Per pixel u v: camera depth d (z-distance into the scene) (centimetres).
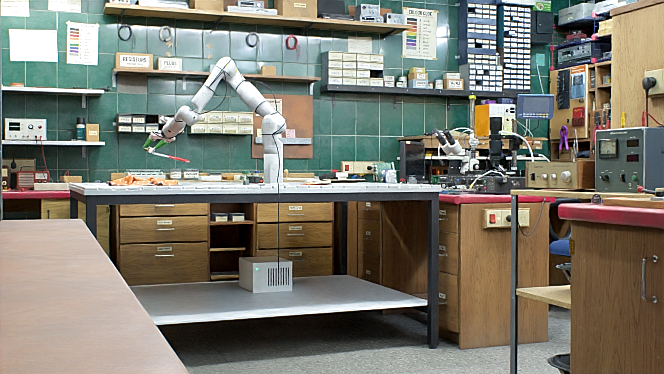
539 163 273.6
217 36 565.0
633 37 284.2
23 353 29.3
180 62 540.3
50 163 526.7
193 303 403.0
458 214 402.1
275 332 442.5
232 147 570.3
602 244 198.5
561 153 658.5
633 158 233.7
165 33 552.0
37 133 493.9
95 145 526.2
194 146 560.5
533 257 414.8
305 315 494.4
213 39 564.0
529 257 414.0
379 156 611.2
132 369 26.9
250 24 573.6
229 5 565.4
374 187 386.6
